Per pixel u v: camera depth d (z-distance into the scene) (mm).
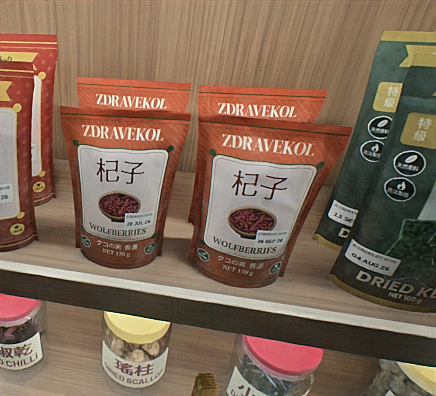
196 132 565
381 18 442
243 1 462
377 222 372
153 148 386
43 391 685
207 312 408
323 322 381
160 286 415
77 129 393
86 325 785
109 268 455
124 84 435
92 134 391
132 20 500
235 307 395
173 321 428
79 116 387
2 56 458
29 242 488
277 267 419
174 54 512
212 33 488
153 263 459
